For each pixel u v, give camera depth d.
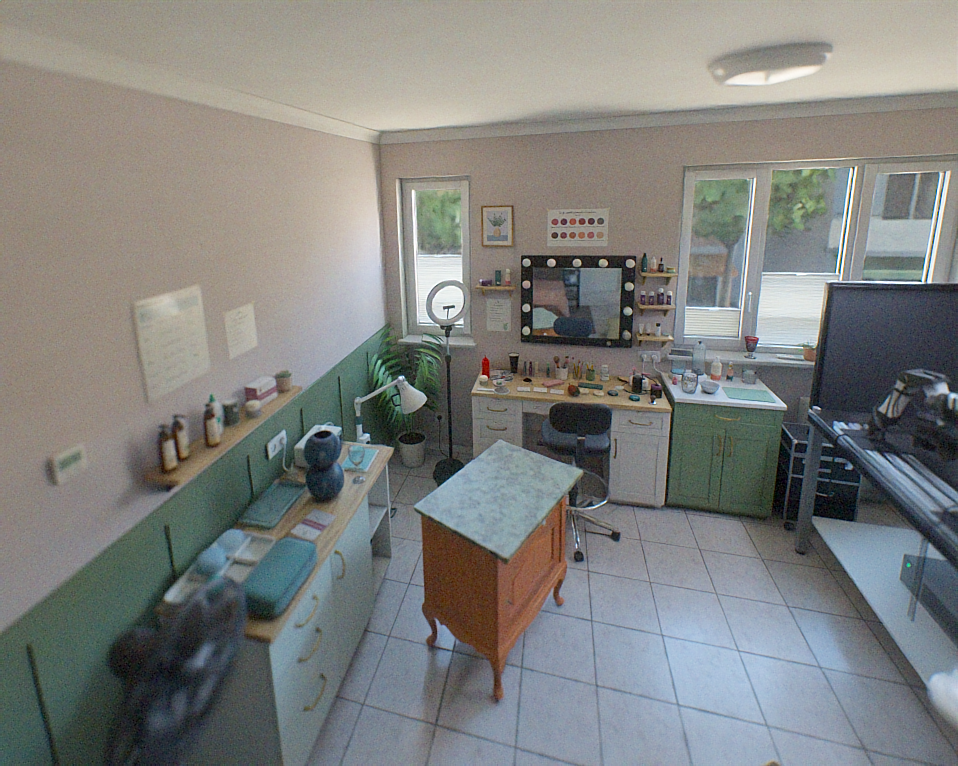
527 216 3.489
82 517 1.422
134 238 1.578
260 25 1.236
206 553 1.801
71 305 1.378
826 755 1.817
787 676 2.110
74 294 1.386
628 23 1.323
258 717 1.619
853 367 2.572
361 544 2.261
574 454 2.778
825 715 1.952
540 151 3.376
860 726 1.909
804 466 2.871
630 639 2.306
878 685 2.059
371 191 3.555
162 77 1.635
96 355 1.456
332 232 2.956
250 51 1.455
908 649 1.973
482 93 2.229
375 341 3.663
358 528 2.223
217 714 1.675
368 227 3.512
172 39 1.320
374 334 3.658
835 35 1.506
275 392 2.208
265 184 2.275
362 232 3.407
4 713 1.229
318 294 2.798
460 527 1.990
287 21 1.215
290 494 2.238
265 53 1.481
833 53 1.727
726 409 2.959
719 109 2.973
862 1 1.218
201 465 1.681
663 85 2.193
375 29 1.298
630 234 3.321
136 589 1.612
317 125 2.720
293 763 1.697
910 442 2.298
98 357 1.462
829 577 2.622
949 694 1.212
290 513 2.109
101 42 1.324
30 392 1.275
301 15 1.177
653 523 3.084
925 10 1.303
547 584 2.321
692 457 3.080
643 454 3.123
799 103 2.856
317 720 1.866
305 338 2.663
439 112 2.733
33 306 1.278
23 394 1.258
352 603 2.172
